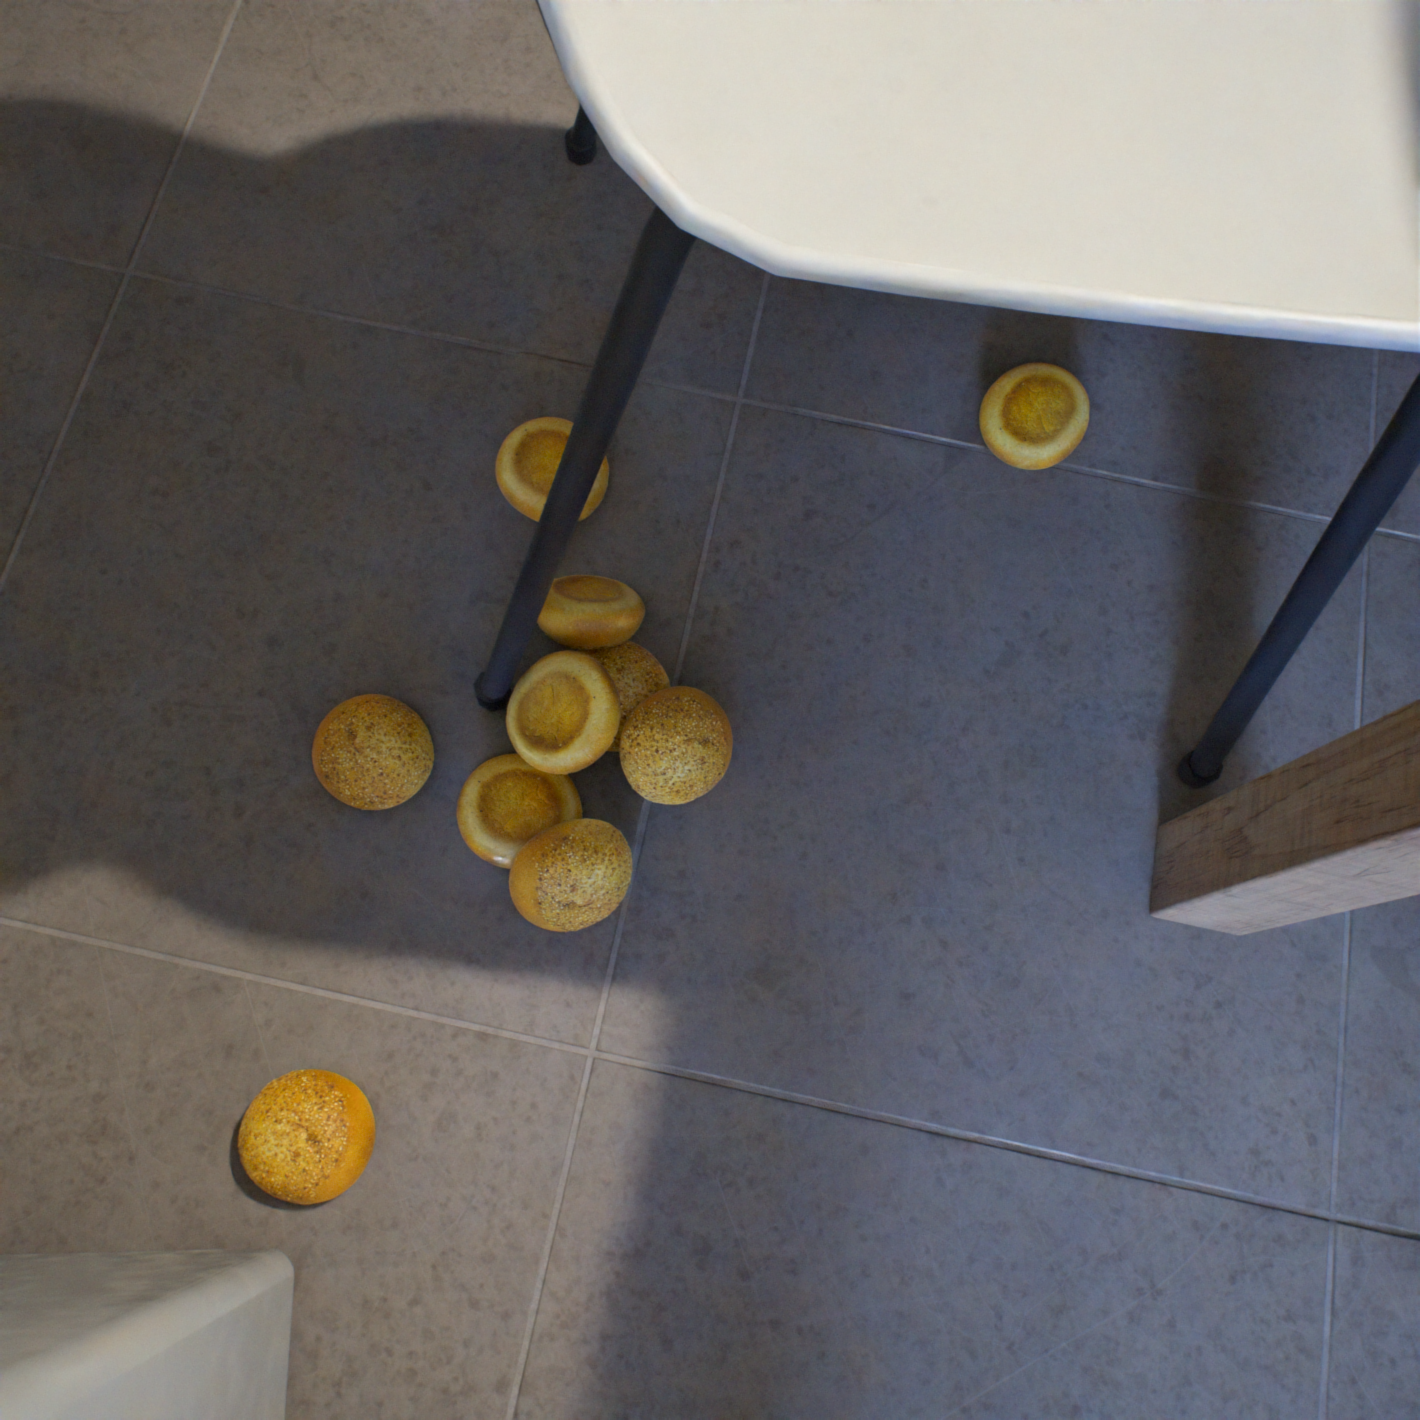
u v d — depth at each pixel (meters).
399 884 0.735
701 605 0.796
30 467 0.806
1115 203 0.335
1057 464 0.838
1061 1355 0.673
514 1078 0.705
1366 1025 0.733
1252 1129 0.713
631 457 0.825
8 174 0.872
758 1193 0.692
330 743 0.725
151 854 0.735
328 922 0.727
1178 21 0.371
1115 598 0.809
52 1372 0.408
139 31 0.913
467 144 0.895
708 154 0.324
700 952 0.730
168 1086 0.696
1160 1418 0.666
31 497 0.800
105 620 0.777
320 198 0.876
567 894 0.687
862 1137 0.703
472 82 0.911
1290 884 0.599
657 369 0.846
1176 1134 0.710
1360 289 0.321
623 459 0.825
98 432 0.815
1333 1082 0.722
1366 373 0.867
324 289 0.854
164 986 0.712
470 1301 0.670
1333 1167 0.709
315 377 0.834
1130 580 0.813
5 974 0.711
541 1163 0.692
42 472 0.806
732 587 0.800
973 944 0.738
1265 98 0.358
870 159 0.337
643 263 0.410
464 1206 0.684
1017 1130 0.707
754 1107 0.705
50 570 0.785
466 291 0.858
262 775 0.751
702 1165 0.695
